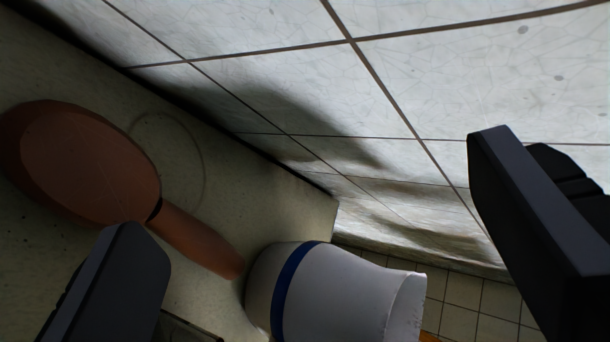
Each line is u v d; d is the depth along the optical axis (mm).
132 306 89
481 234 515
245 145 378
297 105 242
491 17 127
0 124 185
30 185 193
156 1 170
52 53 223
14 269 219
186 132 304
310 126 274
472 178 85
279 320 336
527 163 67
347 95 210
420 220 533
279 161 407
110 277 85
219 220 342
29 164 190
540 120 184
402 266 1390
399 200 441
